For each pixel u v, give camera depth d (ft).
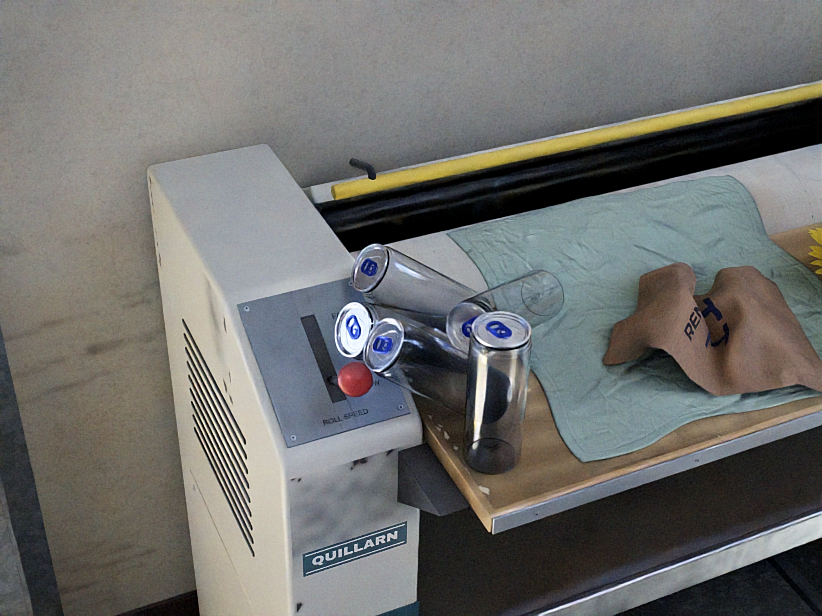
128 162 5.097
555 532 5.000
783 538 4.996
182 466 5.796
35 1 4.568
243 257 4.312
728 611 7.327
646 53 5.961
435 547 4.897
